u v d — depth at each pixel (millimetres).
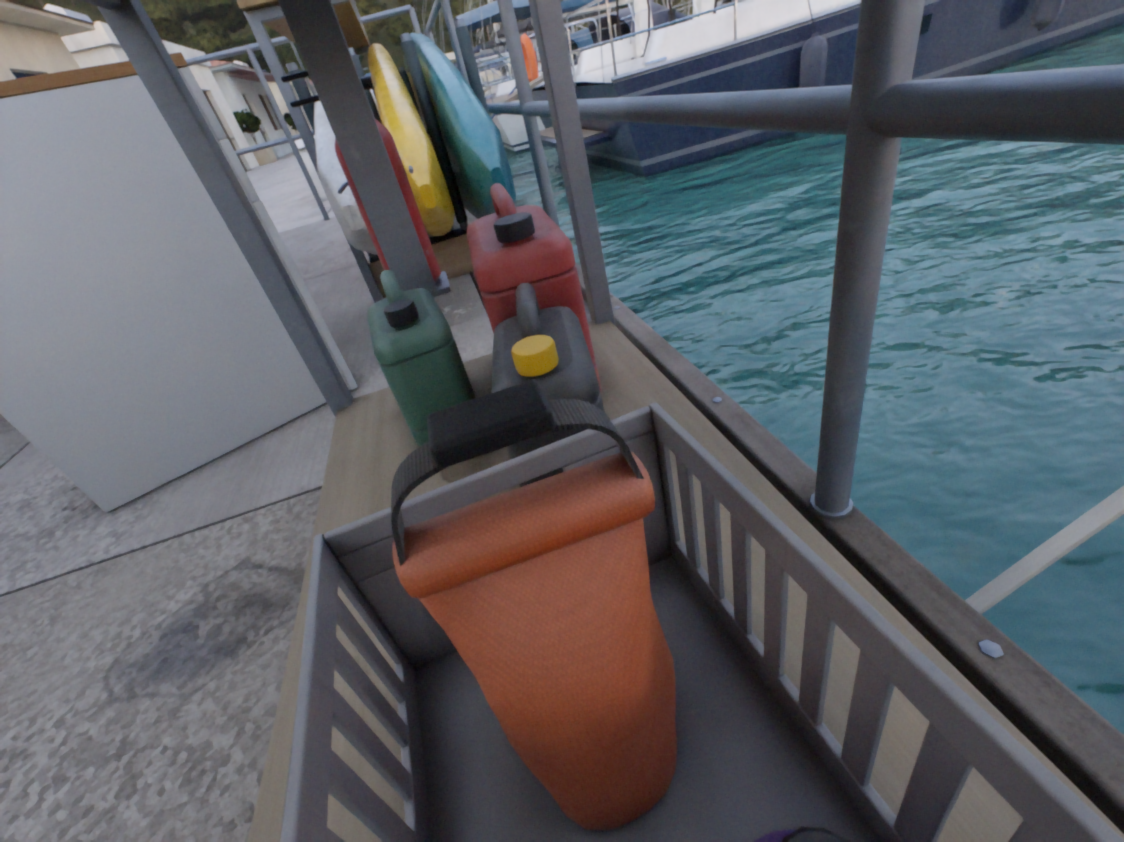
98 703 768
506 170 1423
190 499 1172
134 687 776
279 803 439
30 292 1009
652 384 833
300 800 245
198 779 639
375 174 872
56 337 1050
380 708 384
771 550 322
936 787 254
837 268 510
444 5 2505
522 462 420
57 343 1054
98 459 1157
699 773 380
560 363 538
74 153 981
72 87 954
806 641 325
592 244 975
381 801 329
